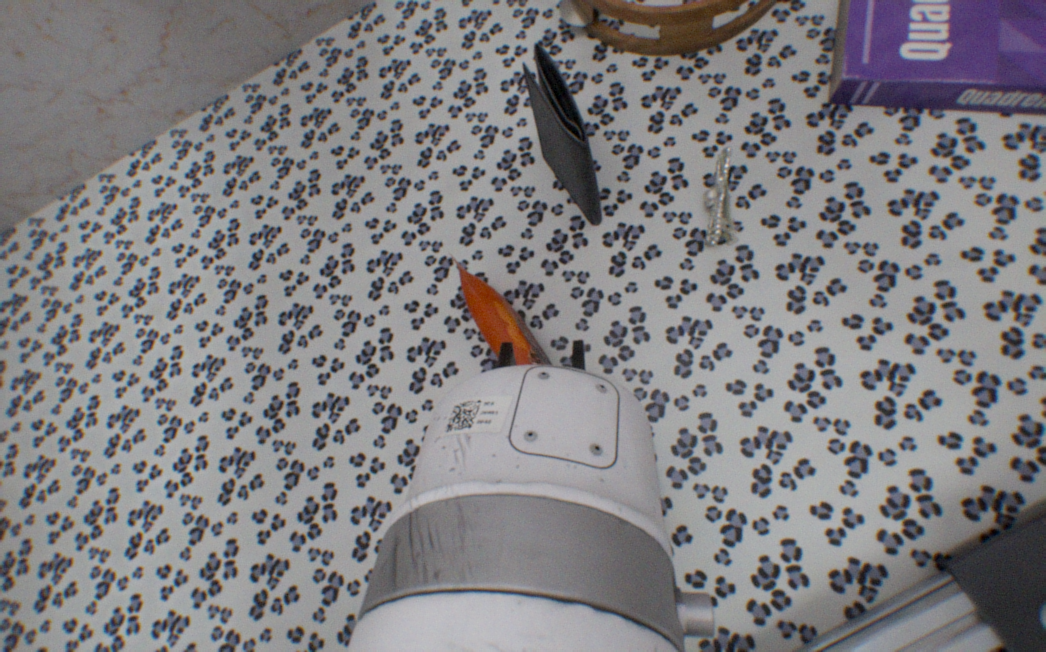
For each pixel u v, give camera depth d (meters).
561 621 0.089
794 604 0.301
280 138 0.483
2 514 0.434
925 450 0.309
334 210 0.447
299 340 0.419
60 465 0.435
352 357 0.405
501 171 0.423
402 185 0.439
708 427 0.337
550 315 0.380
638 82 0.418
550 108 0.305
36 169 0.488
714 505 0.324
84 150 0.494
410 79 0.469
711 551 0.318
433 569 0.099
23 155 0.472
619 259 0.381
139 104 0.483
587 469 0.127
